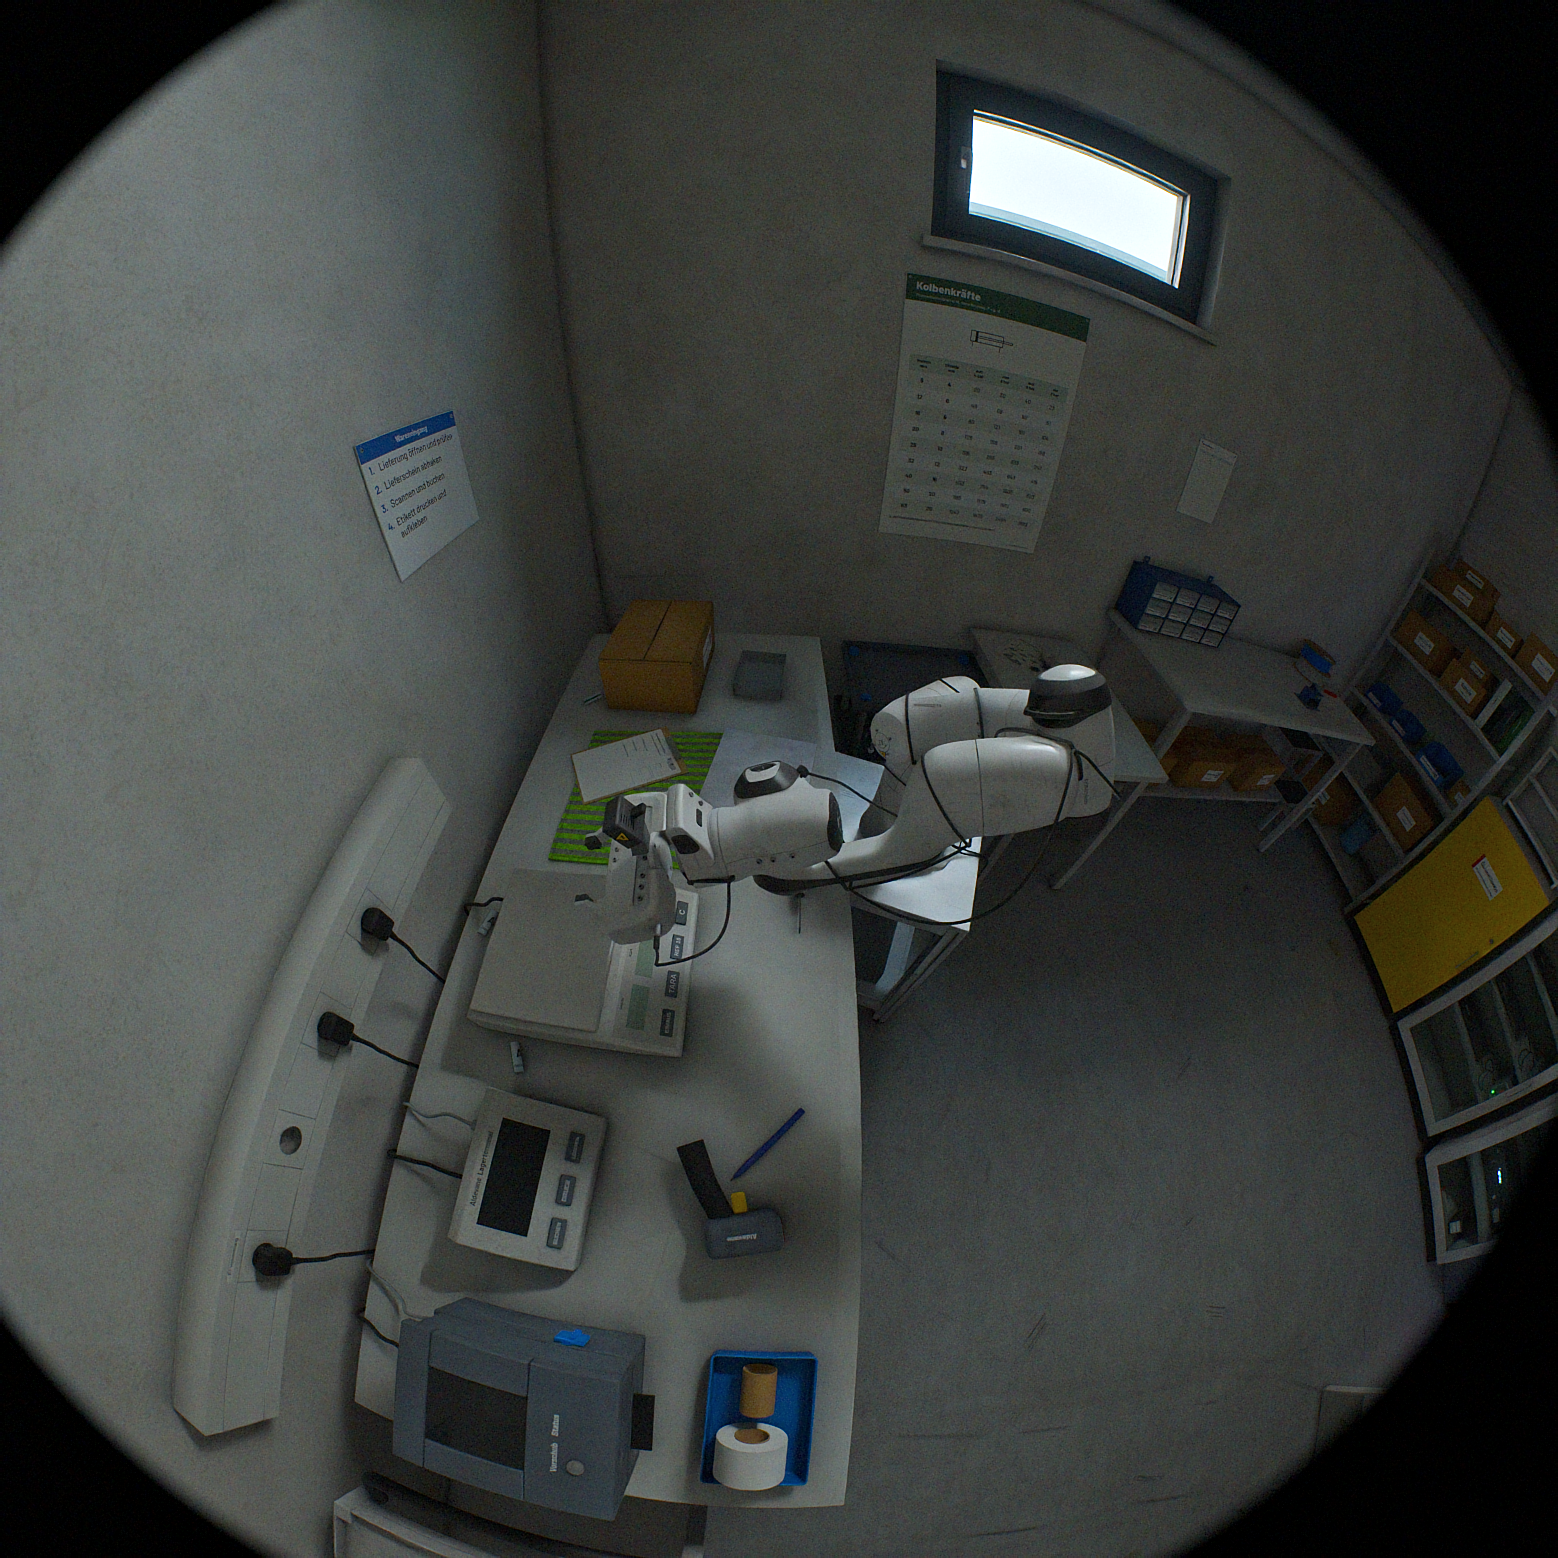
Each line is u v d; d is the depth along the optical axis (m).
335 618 0.547
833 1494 0.204
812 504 1.442
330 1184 0.449
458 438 0.739
